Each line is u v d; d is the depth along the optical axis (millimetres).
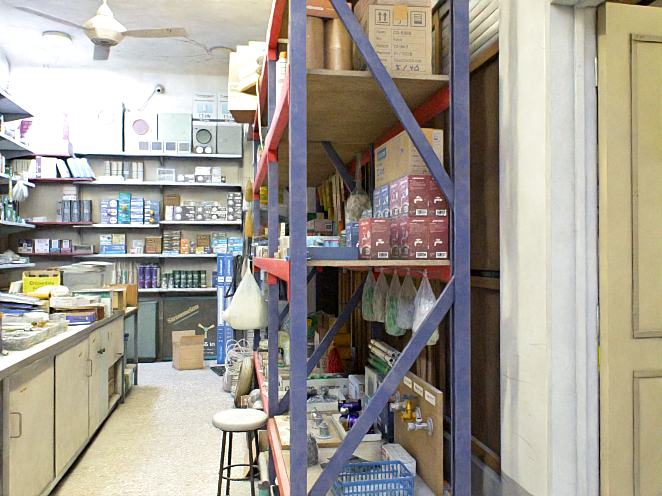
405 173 2125
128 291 5728
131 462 3634
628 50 1832
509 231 2105
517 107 2045
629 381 1822
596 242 1860
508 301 2112
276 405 3070
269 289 3070
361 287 3162
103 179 6903
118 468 3532
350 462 2382
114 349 4645
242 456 3737
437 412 2059
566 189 1839
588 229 1849
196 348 6599
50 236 7067
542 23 1879
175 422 4498
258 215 5201
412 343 1962
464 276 1978
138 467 3548
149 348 6925
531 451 1950
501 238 2167
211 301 7245
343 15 1935
